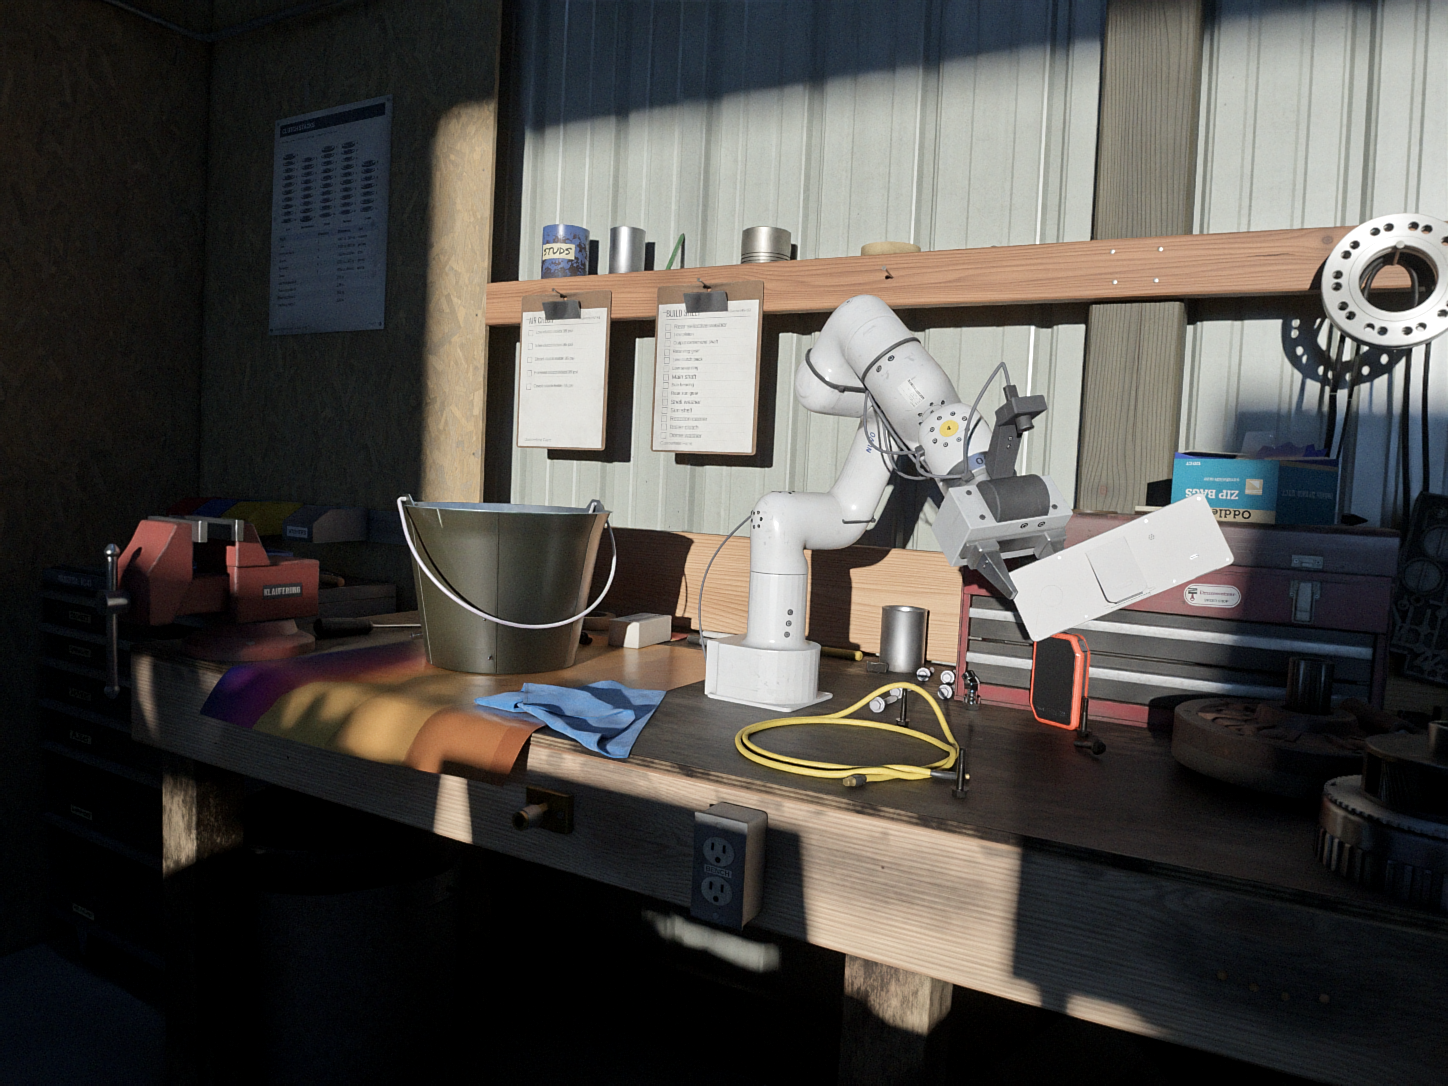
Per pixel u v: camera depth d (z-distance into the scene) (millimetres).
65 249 2323
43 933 2387
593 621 1887
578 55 2175
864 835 933
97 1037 2012
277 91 2466
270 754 1358
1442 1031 711
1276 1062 766
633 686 1396
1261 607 1216
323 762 1304
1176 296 1499
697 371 1886
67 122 2299
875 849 928
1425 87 1426
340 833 2000
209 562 1470
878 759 1081
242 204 2547
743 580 1863
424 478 2256
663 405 1926
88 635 2103
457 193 2179
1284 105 1518
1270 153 1531
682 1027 2086
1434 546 1312
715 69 2030
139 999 2170
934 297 1665
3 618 2266
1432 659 1292
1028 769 1066
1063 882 844
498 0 2105
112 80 2381
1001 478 988
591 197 2171
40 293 2282
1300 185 1515
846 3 1866
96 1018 2081
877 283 1713
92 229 2373
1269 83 1527
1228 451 1581
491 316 2142
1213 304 1580
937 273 1661
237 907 1594
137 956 2094
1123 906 821
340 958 1625
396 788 1238
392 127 2271
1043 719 1283
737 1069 2023
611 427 2188
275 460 2512
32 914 2362
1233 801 978
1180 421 1603
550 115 2218
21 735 2317
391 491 2309
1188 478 1278
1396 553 1144
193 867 1525
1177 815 928
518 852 1143
